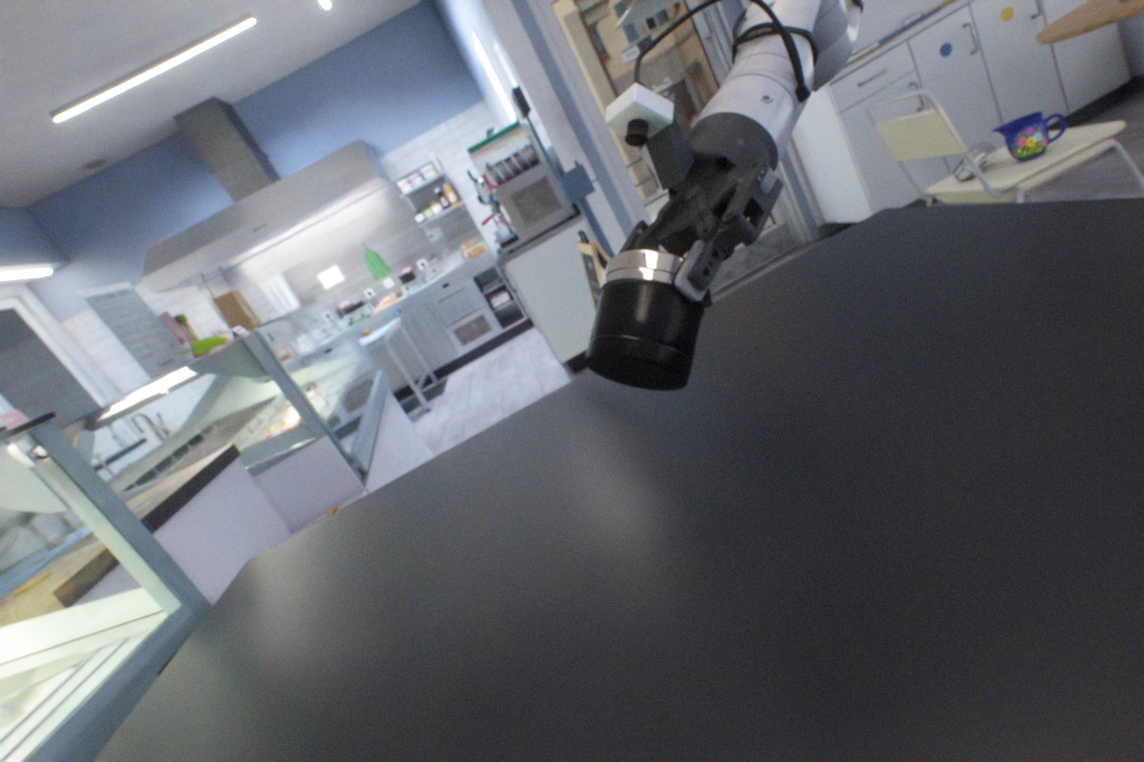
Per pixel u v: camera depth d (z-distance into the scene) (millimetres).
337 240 6520
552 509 683
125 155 6077
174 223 6310
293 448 1848
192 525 1496
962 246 773
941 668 326
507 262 3902
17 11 3582
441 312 6128
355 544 895
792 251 4137
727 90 491
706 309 1059
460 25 5001
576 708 418
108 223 6244
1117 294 539
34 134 4912
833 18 540
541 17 3622
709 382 778
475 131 6466
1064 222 701
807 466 525
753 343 821
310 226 6458
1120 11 1895
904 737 306
